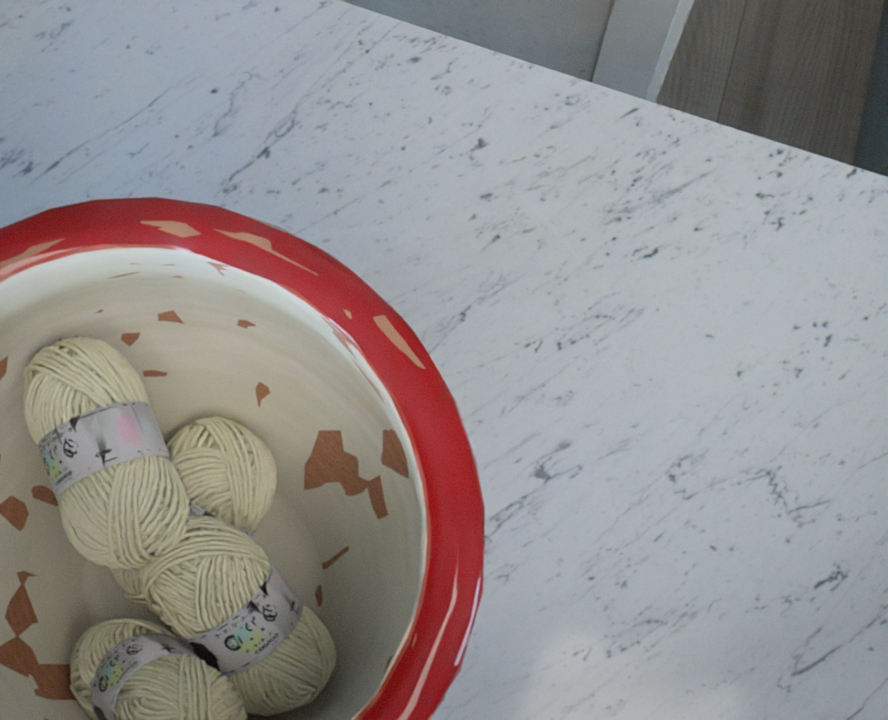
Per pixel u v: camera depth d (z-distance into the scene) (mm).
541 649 842
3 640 723
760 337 946
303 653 732
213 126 974
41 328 736
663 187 987
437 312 933
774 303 957
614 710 829
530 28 1446
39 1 1001
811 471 908
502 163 983
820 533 890
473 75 1010
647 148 998
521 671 835
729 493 897
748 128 1836
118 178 950
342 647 780
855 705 841
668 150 999
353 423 782
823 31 1908
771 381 933
